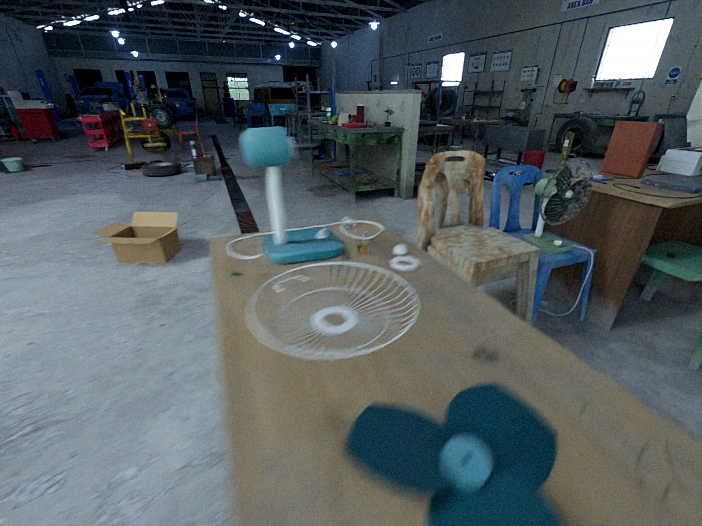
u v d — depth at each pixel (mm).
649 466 423
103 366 1619
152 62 19850
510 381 548
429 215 1707
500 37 9439
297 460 428
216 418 1361
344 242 1067
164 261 2601
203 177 5067
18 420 1348
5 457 1211
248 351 610
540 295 1734
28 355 1685
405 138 3981
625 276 1759
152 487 1120
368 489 396
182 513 1051
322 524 364
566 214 2001
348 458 430
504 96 9650
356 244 1053
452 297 777
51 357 1673
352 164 3905
